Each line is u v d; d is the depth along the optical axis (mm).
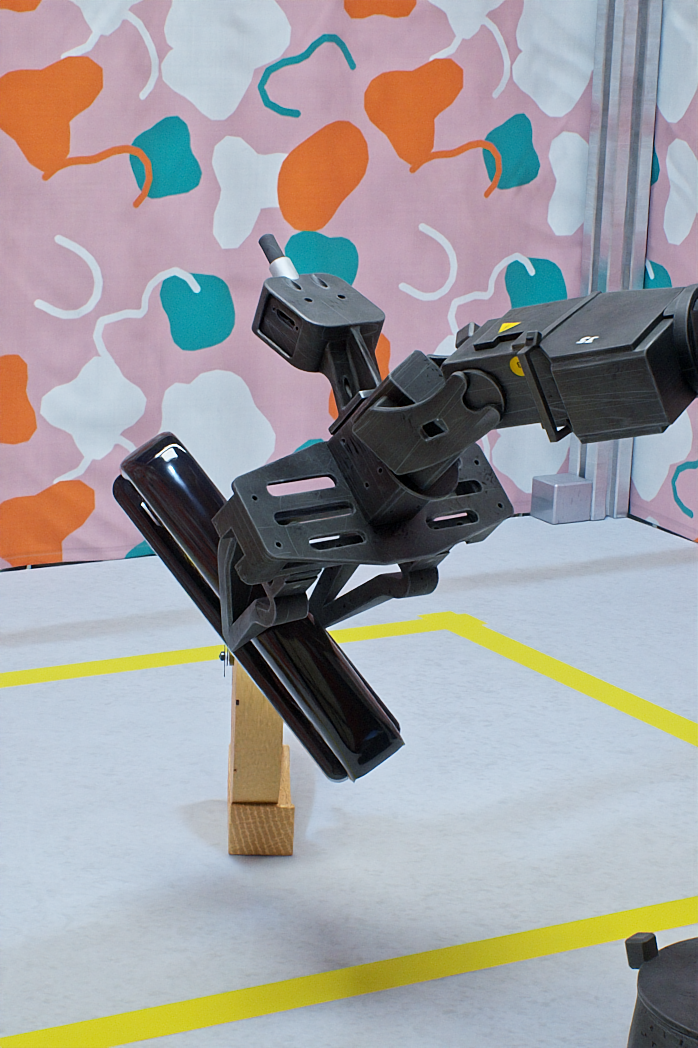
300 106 2014
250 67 1986
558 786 1537
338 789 1516
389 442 1098
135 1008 1205
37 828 1431
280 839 1403
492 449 2193
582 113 2161
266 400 2064
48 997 1213
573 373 1009
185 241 1991
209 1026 1189
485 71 2099
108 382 1980
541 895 1365
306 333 1143
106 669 1730
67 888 1347
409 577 1194
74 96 1915
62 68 1906
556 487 2184
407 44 2057
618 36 2116
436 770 1557
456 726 1642
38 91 1902
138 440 2007
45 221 1929
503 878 1387
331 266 2064
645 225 2167
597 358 1002
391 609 1908
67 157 1924
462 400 1067
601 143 2154
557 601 1950
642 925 1330
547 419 1039
